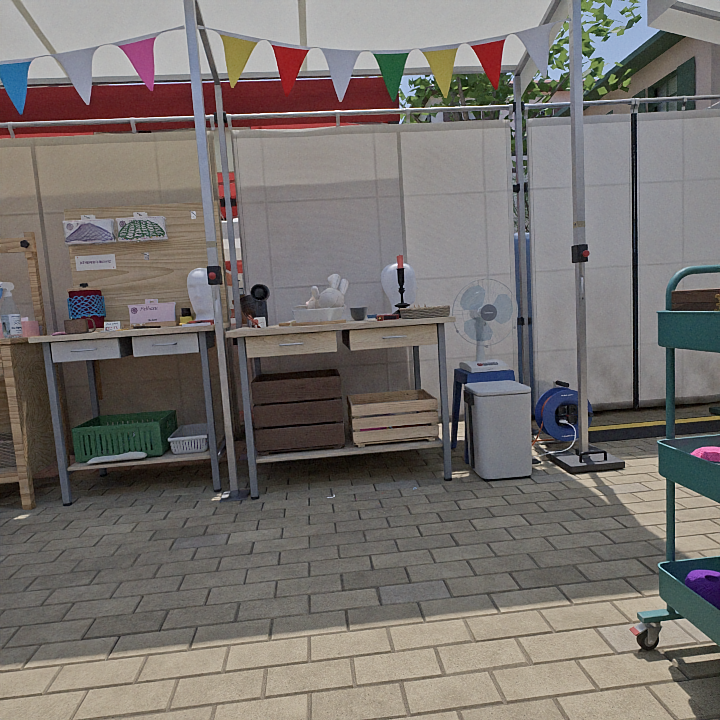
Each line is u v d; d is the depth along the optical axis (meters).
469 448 2.554
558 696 1.091
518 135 2.992
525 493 2.215
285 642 1.322
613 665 1.165
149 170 2.846
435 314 2.328
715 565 1.191
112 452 2.488
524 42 2.306
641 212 3.088
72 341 2.353
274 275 2.962
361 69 2.880
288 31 2.574
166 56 2.675
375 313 3.036
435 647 1.273
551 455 2.593
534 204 3.050
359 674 1.190
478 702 1.084
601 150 3.038
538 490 2.236
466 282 3.068
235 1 2.379
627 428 2.962
